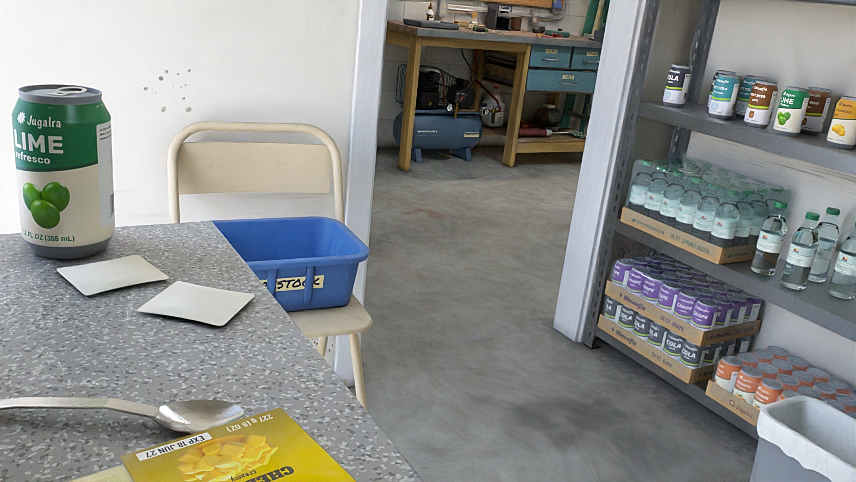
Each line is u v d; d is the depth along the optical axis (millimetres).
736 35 2269
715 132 2054
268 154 1760
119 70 1590
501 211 4063
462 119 5047
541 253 3469
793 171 2142
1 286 503
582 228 2528
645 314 2310
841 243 2035
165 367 426
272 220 1704
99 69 1570
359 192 1962
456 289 2948
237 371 430
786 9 2121
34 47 1498
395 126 4950
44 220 538
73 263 552
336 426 388
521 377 2326
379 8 1816
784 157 2163
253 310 508
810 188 2101
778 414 1690
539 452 1954
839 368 2068
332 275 1549
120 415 378
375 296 2801
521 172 5002
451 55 5300
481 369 2349
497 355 2450
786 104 1901
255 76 1739
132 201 1696
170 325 475
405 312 2694
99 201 553
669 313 2227
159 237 621
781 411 1689
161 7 1589
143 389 402
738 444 2091
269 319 498
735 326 2199
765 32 2184
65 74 1542
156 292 519
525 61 4880
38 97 514
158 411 372
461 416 2079
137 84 1617
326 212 1952
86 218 548
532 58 4897
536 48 4886
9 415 368
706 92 2381
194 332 470
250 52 1714
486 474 1842
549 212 4144
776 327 2228
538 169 5142
